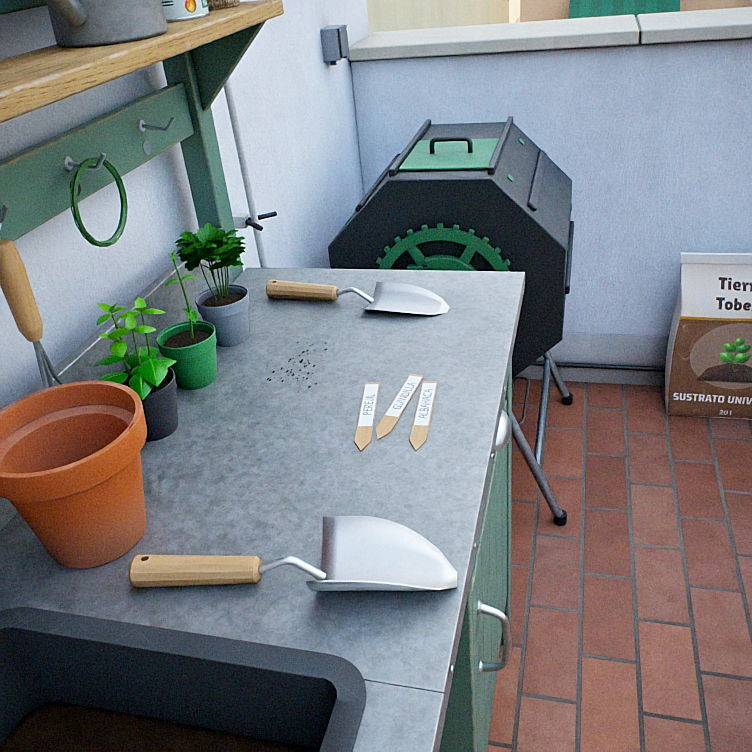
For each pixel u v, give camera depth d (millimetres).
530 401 2486
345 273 1330
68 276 1032
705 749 1435
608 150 2148
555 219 1725
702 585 1770
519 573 1854
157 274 1251
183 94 1178
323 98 1995
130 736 702
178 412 991
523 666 1628
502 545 1405
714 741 1447
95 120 981
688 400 2302
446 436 891
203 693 674
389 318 1166
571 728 1496
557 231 1681
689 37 1929
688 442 2227
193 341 1023
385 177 1879
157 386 928
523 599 1784
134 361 907
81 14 779
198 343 997
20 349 950
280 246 1759
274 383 1031
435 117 2220
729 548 1860
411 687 608
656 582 1790
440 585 690
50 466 794
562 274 1676
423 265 1736
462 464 844
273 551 754
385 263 1755
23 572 761
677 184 2150
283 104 1734
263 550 756
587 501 2051
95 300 1093
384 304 1206
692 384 2268
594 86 2070
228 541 772
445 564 712
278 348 1116
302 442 908
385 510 790
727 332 2157
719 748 1434
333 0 2032
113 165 1012
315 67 1924
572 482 2123
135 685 695
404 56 2126
